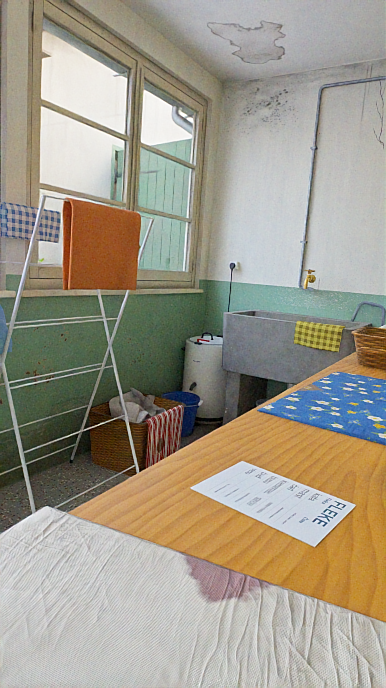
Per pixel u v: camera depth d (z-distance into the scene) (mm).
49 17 2028
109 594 329
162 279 3029
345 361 1328
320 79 2895
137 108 2562
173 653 283
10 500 2027
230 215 3316
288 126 3031
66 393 2380
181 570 361
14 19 1836
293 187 3054
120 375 2741
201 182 3265
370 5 2193
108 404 2553
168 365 3178
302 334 2540
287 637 302
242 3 2253
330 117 2886
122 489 489
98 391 2592
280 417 772
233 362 2808
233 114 3227
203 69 3023
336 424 743
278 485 523
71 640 287
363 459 618
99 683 260
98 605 317
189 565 369
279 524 442
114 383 2704
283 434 692
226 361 2834
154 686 260
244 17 2377
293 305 3133
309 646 296
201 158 3220
